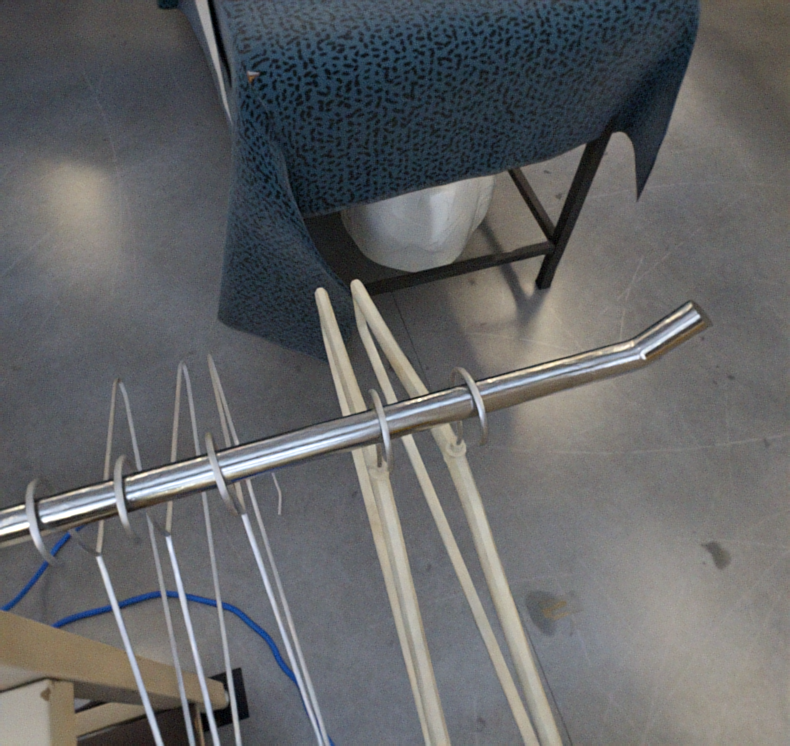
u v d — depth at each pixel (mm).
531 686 380
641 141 1223
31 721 489
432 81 979
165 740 900
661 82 1142
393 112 1009
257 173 991
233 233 1156
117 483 301
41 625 513
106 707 934
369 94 963
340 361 480
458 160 1159
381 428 323
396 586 383
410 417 326
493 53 970
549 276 1655
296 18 940
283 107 936
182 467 310
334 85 933
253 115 939
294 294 1242
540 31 969
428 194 1517
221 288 1329
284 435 320
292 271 1178
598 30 993
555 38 982
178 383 531
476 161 1175
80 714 929
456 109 1047
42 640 508
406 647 456
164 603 486
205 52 1908
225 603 1283
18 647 468
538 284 1695
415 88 980
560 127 1167
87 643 595
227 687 1209
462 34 944
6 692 499
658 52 1087
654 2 990
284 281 1217
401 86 969
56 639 533
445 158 1143
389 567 485
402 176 1148
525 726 431
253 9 957
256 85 906
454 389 335
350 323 1282
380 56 927
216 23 1285
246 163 991
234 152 1006
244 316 1374
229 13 957
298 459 318
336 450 322
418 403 329
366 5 966
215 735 377
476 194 1625
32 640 492
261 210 1046
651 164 1138
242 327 1421
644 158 1191
